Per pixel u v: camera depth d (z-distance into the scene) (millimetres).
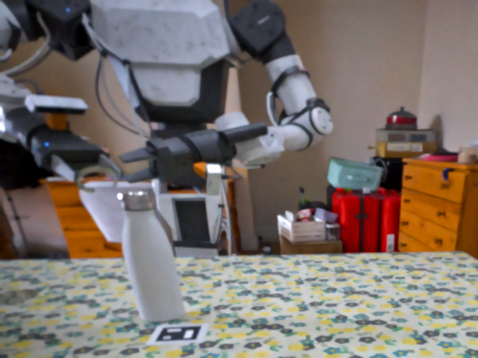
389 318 788
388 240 2945
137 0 945
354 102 3721
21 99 838
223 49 1018
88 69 2998
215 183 906
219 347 667
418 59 3647
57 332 708
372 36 3507
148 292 721
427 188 2348
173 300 747
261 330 729
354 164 3172
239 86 3419
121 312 795
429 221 2372
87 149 836
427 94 3621
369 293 917
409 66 3661
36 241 3471
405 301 874
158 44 973
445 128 3323
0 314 776
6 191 3083
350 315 799
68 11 953
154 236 690
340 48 3509
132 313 791
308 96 1128
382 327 749
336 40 3477
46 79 2984
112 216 2341
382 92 3722
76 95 3058
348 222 2919
